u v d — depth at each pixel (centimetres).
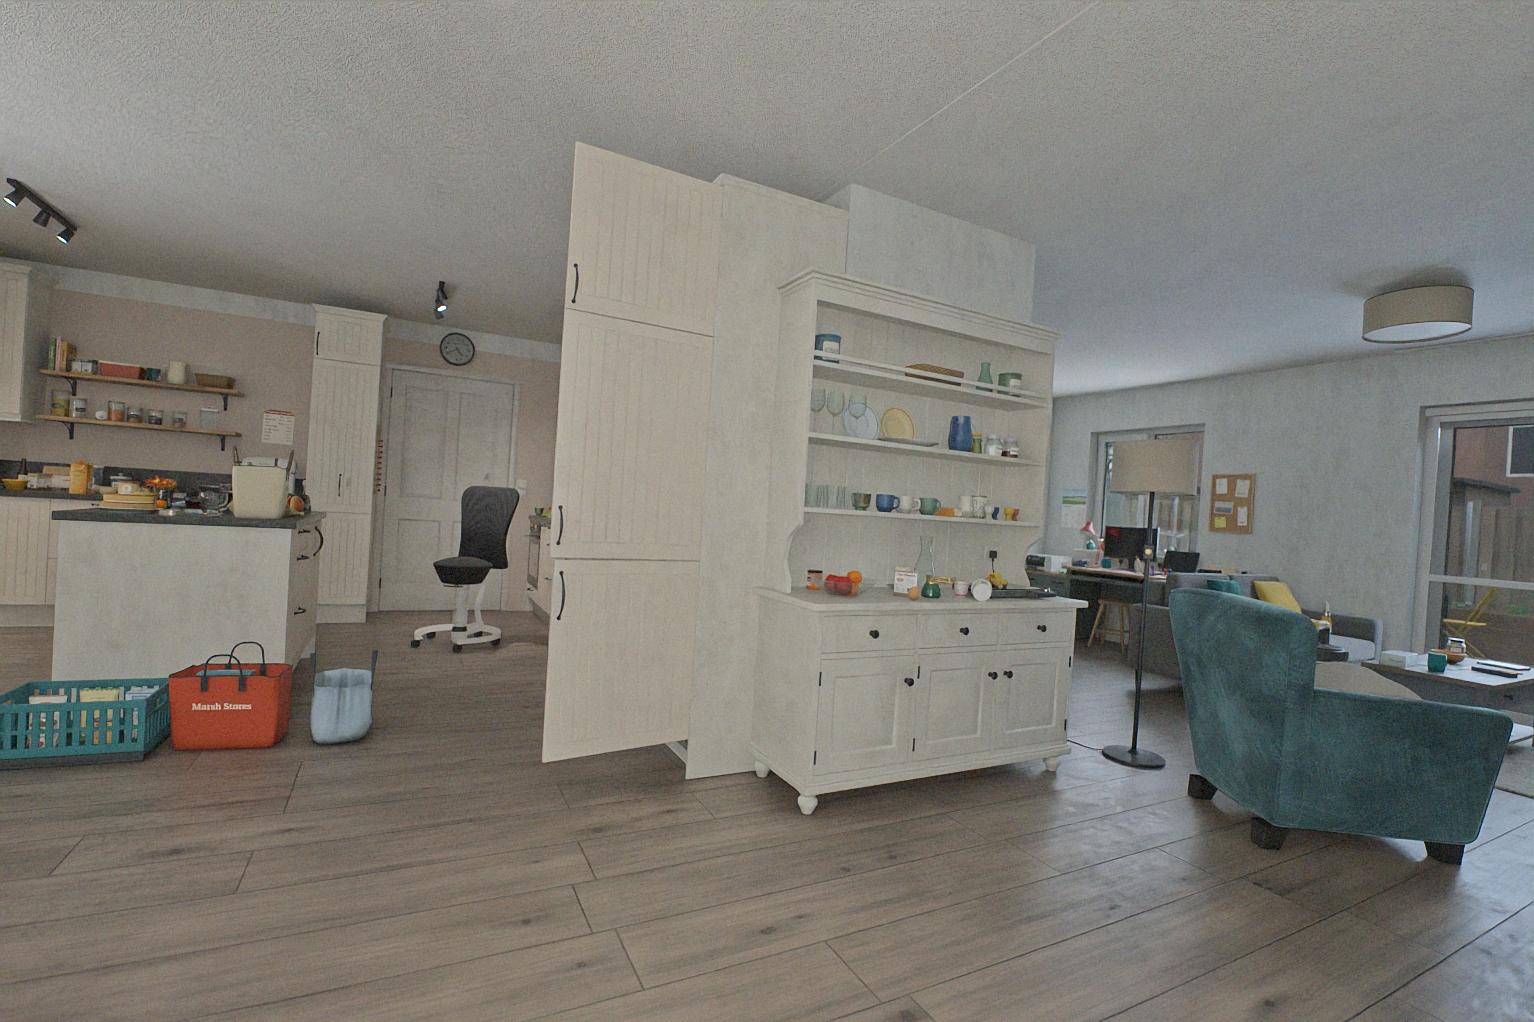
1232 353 530.9
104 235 421.6
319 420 519.1
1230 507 598.0
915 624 266.3
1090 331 499.1
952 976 164.8
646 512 263.9
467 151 292.3
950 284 327.3
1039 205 308.6
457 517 621.9
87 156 314.6
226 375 539.2
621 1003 148.9
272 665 293.7
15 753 238.9
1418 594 491.6
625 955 165.0
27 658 377.3
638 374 260.2
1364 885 219.8
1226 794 268.8
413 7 205.2
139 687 275.9
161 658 293.1
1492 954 184.2
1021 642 293.5
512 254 416.1
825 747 249.2
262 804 228.3
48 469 483.4
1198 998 161.3
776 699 269.4
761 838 229.3
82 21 218.1
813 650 247.3
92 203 371.0
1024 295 350.1
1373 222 300.5
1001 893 203.8
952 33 202.7
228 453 541.7
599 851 213.7
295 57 232.7
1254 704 244.0
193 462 531.6
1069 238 341.6
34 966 145.5
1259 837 244.8
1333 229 310.3
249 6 208.0
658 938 172.5
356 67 236.8
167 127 284.5
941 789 281.1
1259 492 579.0
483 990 149.8
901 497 296.6
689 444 271.5
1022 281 349.1
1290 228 312.7
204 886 179.9
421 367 602.4
